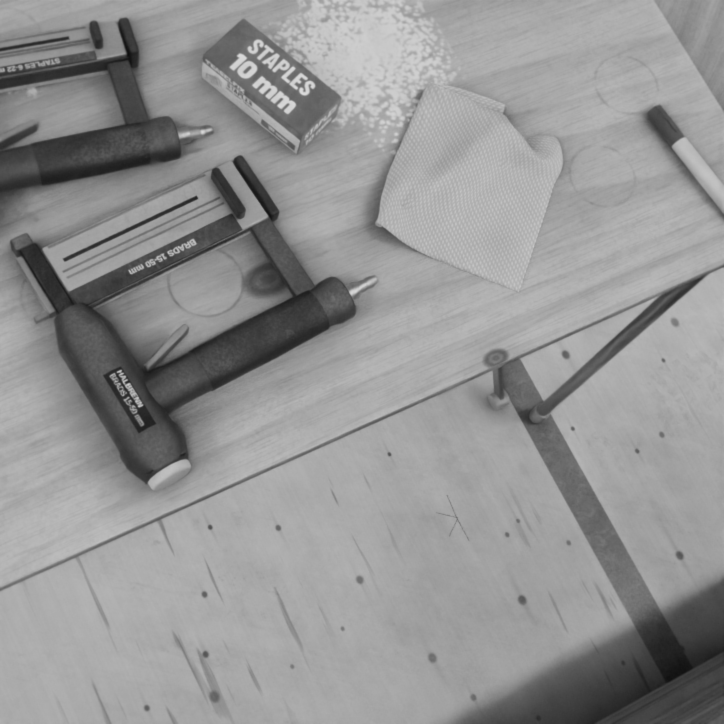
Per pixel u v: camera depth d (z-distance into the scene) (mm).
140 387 1056
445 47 1273
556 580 1837
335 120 1224
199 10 1239
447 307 1180
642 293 1220
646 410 1949
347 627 1764
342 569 1790
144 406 1047
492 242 1209
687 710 1612
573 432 1917
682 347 1995
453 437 1882
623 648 1821
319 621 1760
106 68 1187
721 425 1962
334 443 1848
